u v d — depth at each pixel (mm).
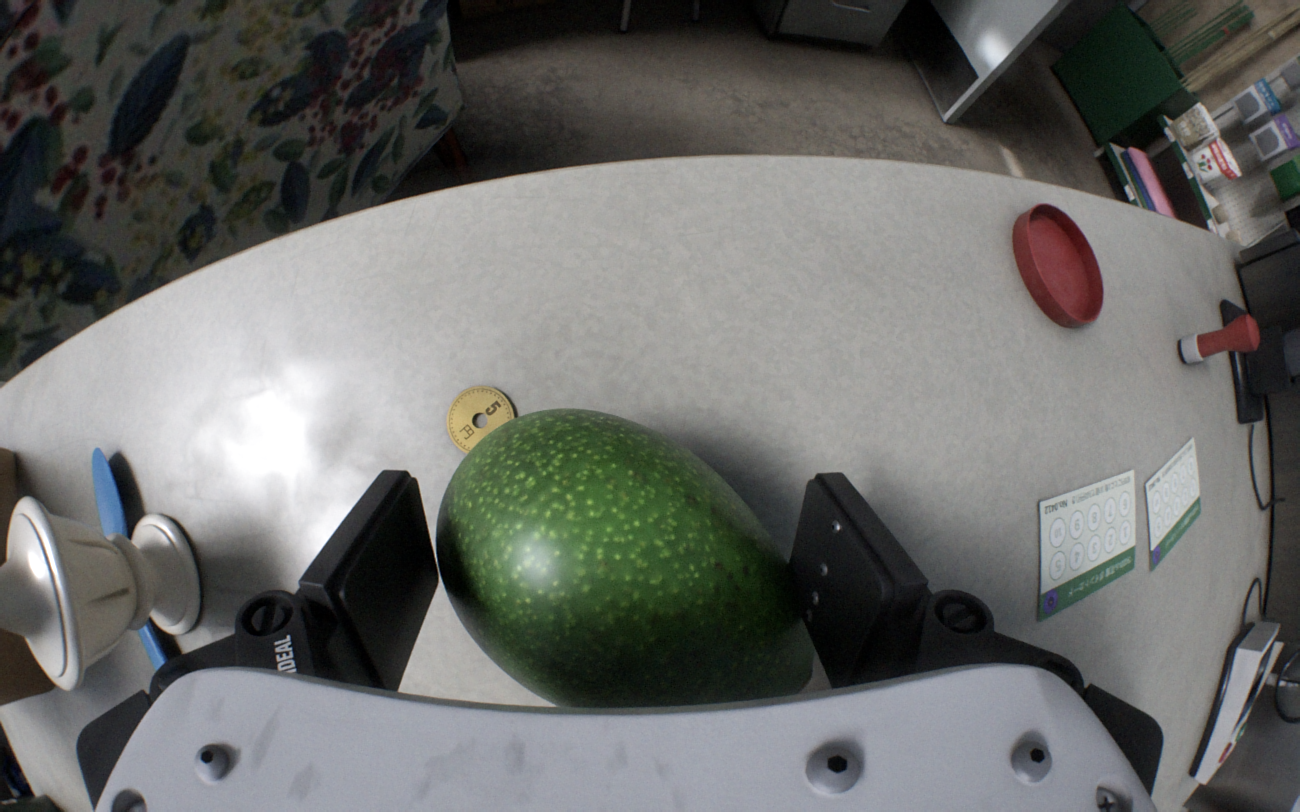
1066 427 170
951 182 178
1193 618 171
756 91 1152
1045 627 157
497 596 81
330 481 140
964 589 156
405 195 1021
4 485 95
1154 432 179
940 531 157
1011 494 162
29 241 145
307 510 137
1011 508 162
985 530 159
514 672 86
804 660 100
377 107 577
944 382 164
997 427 165
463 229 154
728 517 94
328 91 458
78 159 164
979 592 156
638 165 163
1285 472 182
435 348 148
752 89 1151
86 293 252
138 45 153
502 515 84
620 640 78
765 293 161
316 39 368
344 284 148
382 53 493
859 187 172
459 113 802
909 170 176
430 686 134
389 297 149
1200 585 175
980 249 175
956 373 166
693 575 83
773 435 155
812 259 165
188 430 134
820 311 162
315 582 58
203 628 125
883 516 156
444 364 148
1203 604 174
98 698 103
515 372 150
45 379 121
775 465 154
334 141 543
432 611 138
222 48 254
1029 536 161
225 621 127
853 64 1214
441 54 613
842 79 1196
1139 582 167
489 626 83
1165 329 191
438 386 147
